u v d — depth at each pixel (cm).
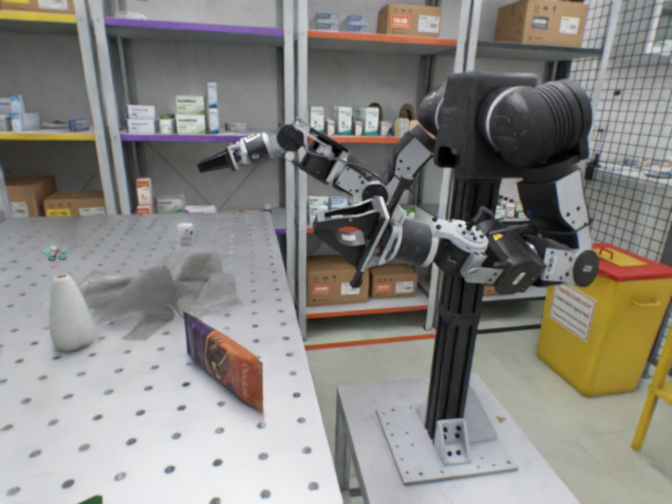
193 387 60.6
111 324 77.5
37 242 116.7
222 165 84.8
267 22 207.5
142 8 195.0
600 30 244.4
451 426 91.2
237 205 234.2
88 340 69.2
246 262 107.0
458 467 88.2
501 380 195.5
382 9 194.9
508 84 66.9
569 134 55.6
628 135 271.6
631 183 284.5
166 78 206.5
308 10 209.5
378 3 215.1
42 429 52.3
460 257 53.5
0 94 194.6
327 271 219.6
